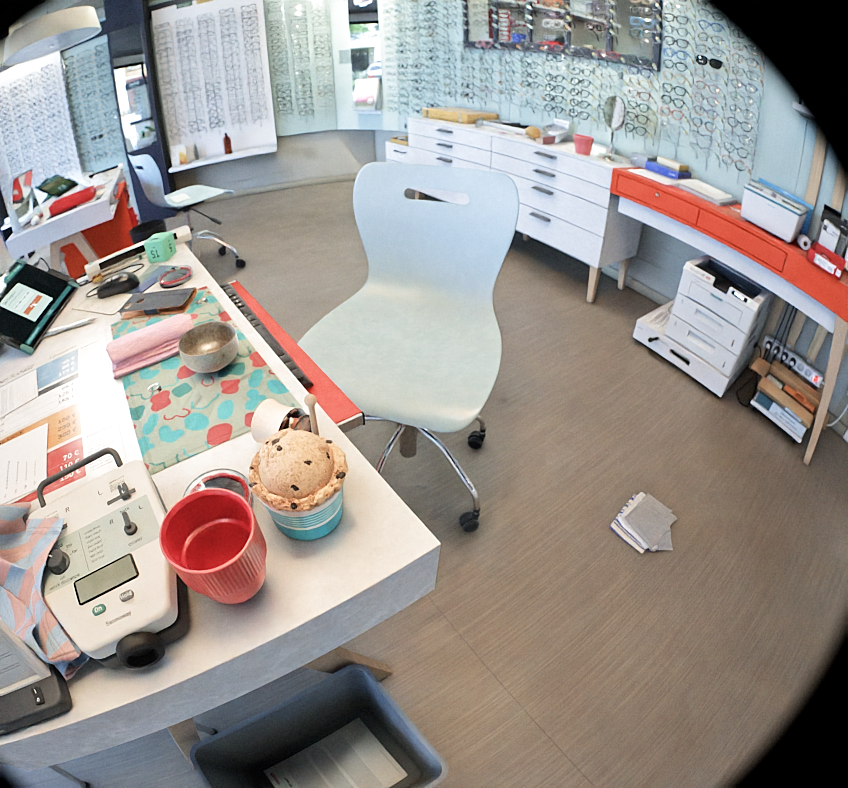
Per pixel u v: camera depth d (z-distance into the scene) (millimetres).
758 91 1067
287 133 3715
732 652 875
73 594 340
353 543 450
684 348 1734
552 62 2011
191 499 378
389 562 432
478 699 930
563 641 1017
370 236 1192
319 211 3459
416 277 1225
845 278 996
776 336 1561
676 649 932
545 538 1261
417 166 1072
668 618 1007
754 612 944
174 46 2843
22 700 275
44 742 281
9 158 2895
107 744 342
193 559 390
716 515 1231
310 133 3796
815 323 1405
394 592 454
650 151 1827
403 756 831
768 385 1452
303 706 737
